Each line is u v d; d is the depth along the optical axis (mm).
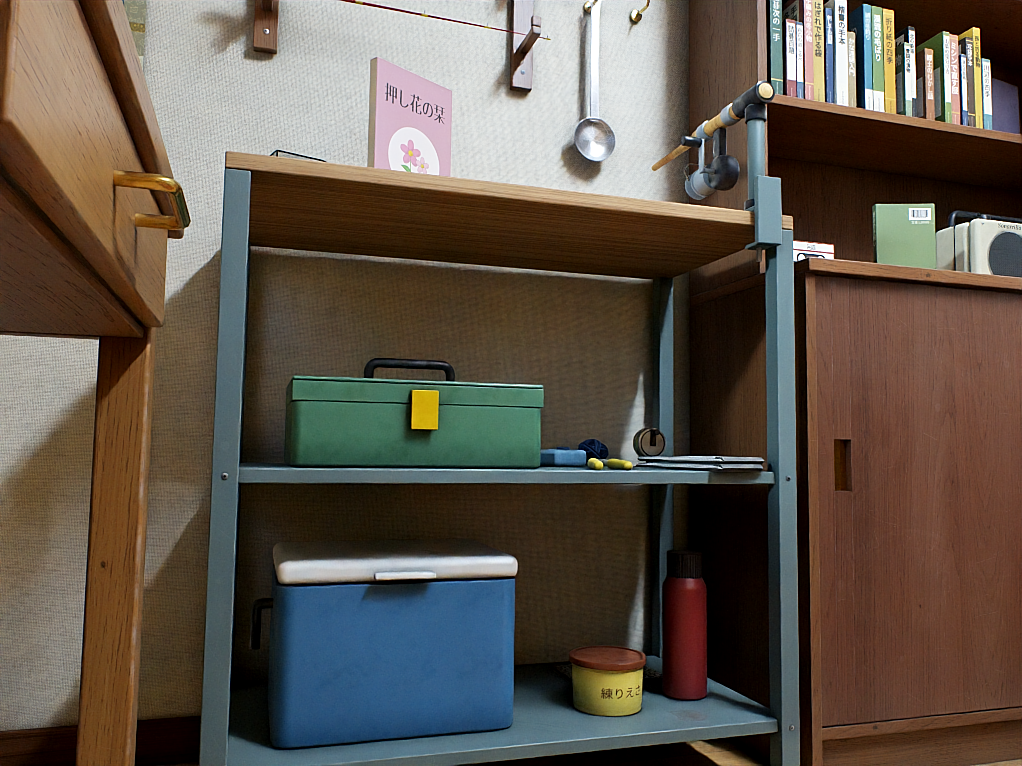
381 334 1520
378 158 1257
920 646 1366
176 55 1446
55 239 421
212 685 990
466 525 1543
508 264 1557
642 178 1708
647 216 1226
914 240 1561
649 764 1381
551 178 1646
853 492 1348
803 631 1312
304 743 1082
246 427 1437
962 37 1714
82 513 1350
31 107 306
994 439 1445
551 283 1630
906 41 1646
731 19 1585
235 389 1023
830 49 1575
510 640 1180
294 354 1470
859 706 1322
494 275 1595
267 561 1432
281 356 1463
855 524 1345
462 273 1576
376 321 1519
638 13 1709
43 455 1339
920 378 1406
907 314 1407
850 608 1330
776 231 1263
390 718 1117
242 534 1422
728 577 1522
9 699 1300
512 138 1627
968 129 1640
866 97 1592
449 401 1168
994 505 1435
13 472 1325
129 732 739
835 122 1587
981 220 1650
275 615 1104
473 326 1575
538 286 1621
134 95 491
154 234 677
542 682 1410
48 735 1302
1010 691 1416
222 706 992
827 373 1349
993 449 1443
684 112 1750
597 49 1658
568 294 1639
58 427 1349
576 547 1606
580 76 1682
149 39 1435
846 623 1326
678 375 1700
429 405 1147
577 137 1636
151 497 1383
